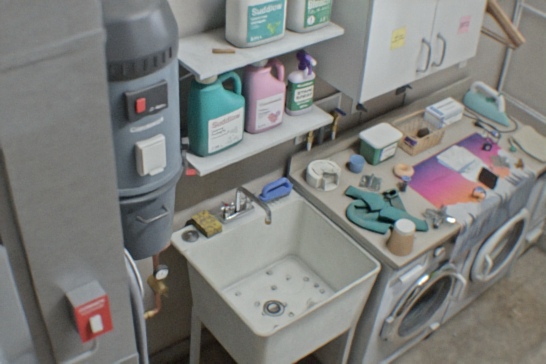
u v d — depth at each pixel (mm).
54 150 1151
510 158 2780
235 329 2265
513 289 3299
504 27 2433
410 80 2360
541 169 2720
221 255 2554
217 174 2517
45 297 1329
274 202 2639
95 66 1108
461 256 2754
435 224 2427
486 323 3132
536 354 2937
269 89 2182
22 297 1313
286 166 2738
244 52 1998
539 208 3238
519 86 3371
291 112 2350
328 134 2790
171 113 1747
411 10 2147
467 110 3093
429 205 2534
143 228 1921
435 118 2953
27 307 1336
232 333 2309
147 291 2654
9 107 1052
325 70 2346
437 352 3007
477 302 3254
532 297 3252
